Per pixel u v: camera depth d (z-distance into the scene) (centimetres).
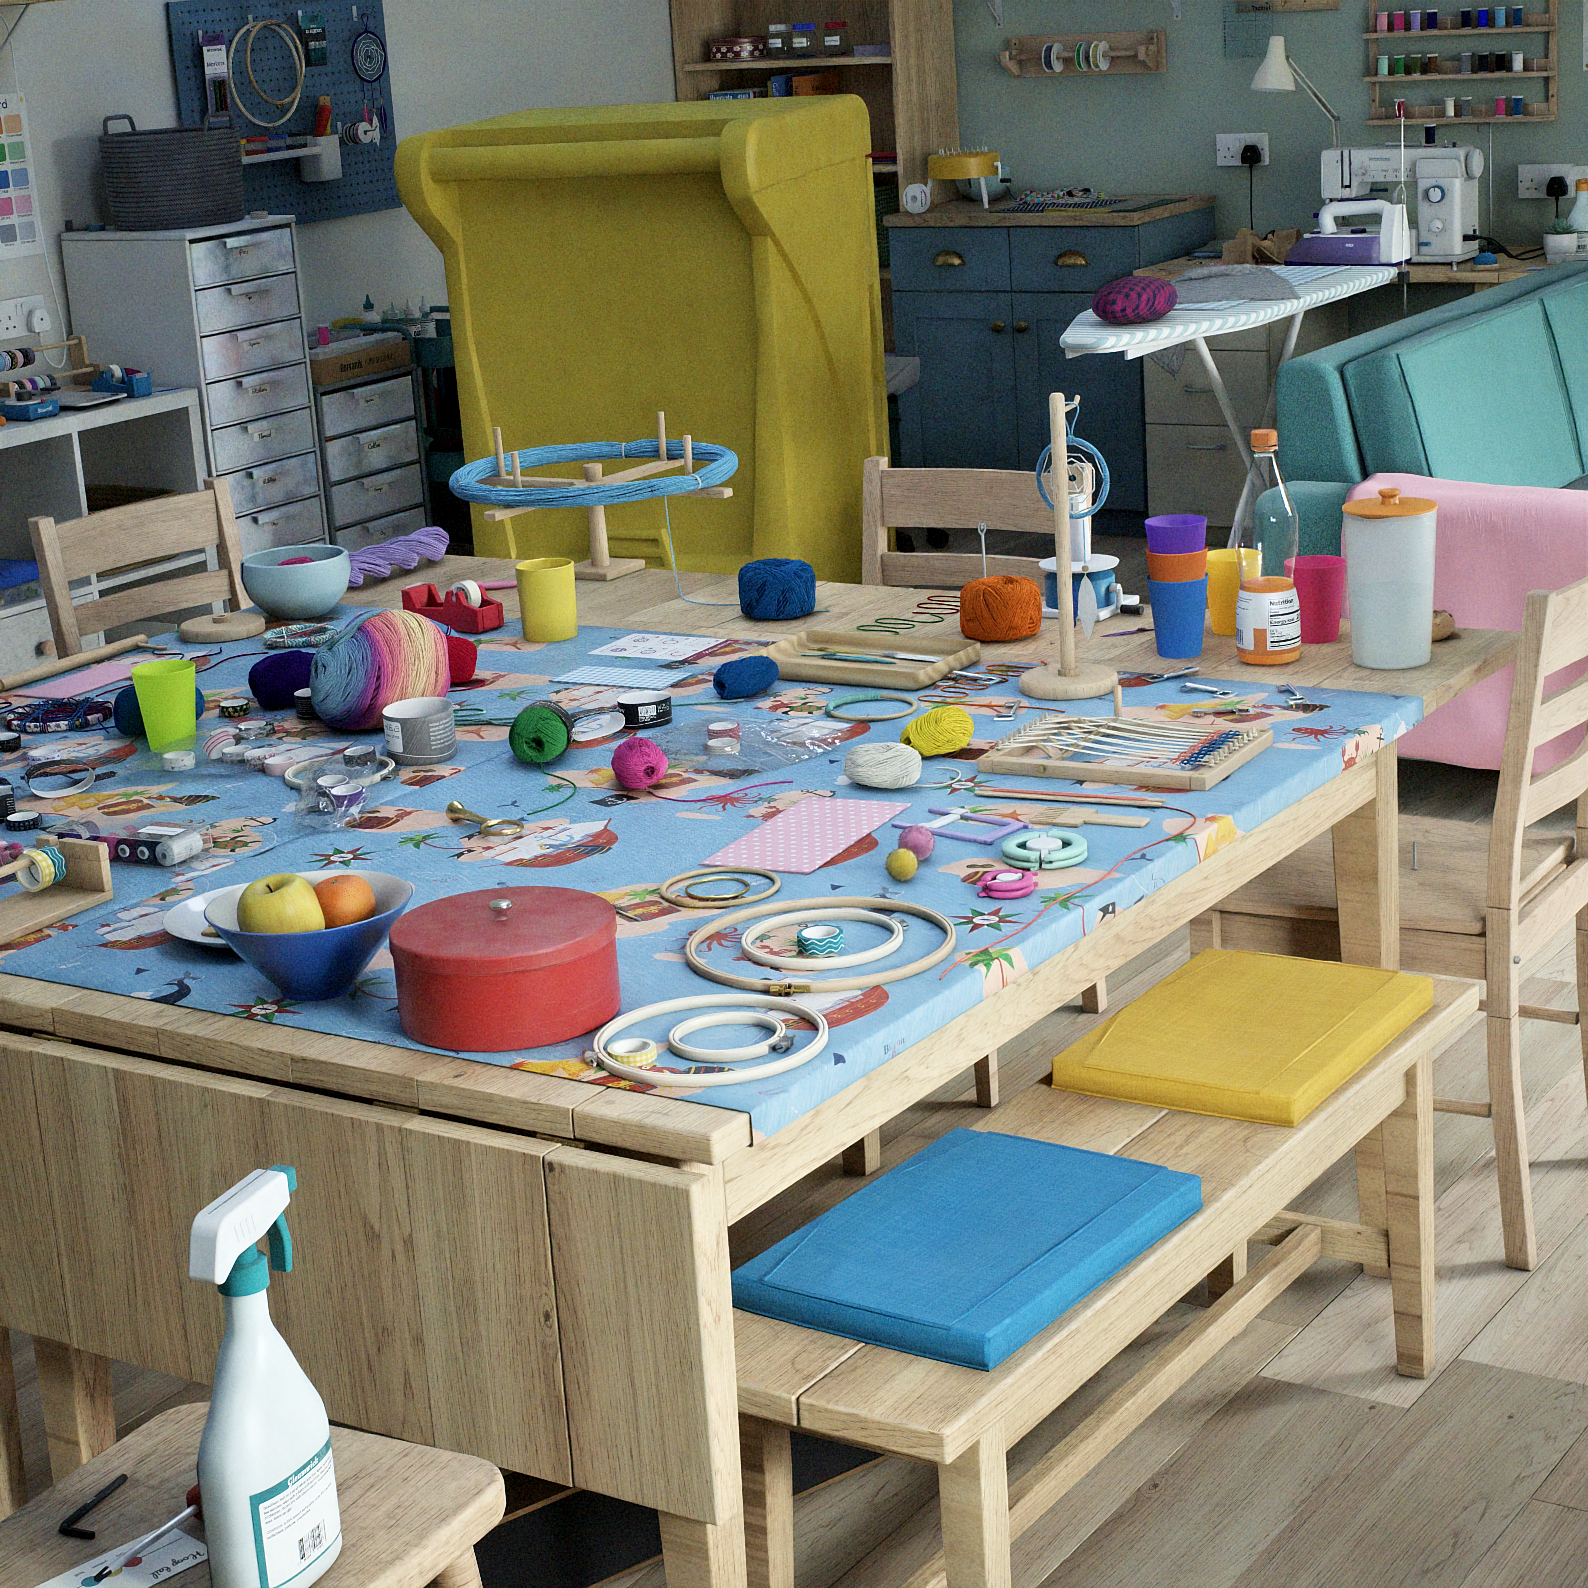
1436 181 761.4
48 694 401.1
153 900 309.9
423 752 353.8
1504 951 367.7
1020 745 336.5
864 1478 338.2
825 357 653.8
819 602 426.6
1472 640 380.2
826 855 308.6
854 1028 260.5
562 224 639.7
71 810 345.5
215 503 495.6
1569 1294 370.7
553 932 262.9
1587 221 759.8
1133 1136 311.7
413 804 338.4
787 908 292.7
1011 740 340.1
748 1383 264.2
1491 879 366.0
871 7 880.7
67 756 369.6
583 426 651.9
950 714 342.8
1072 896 291.5
